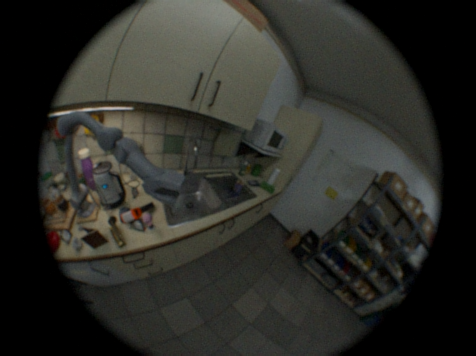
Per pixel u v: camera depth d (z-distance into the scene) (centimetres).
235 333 28.1
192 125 66.7
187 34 12.2
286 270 109.5
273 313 52.1
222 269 92.2
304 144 100.8
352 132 90.4
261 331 31.2
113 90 10.4
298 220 165.6
